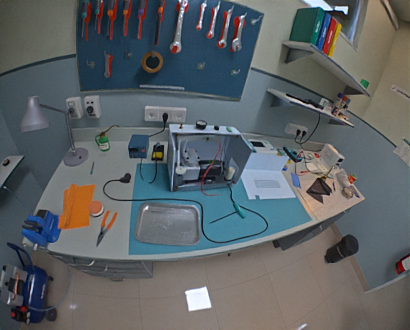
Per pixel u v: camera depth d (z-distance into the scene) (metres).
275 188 0.830
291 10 0.539
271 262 1.273
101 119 0.824
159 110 0.841
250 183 0.829
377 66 0.770
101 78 0.655
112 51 0.579
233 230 0.591
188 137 0.662
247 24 0.597
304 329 0.684
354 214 1.337
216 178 0.794
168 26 0.562
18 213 0.688
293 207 0.736
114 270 0.680
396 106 0.760
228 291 1.031
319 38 0.511
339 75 0.757
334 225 1.615
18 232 0.640
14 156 0.638
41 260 0.784
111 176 0.697
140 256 0.450
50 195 0.515
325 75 0.856
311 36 0.506
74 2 0.339
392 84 0.740
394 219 0.778
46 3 0.266
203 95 0.869
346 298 0.836
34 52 0.413
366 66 0.784
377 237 0.942
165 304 0.879
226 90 0.855
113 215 0.545
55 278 0.735
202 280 1.090
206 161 0.727
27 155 0.797
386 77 0.791
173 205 0.618
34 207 0.911
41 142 0.780
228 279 1.119
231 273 1.166
